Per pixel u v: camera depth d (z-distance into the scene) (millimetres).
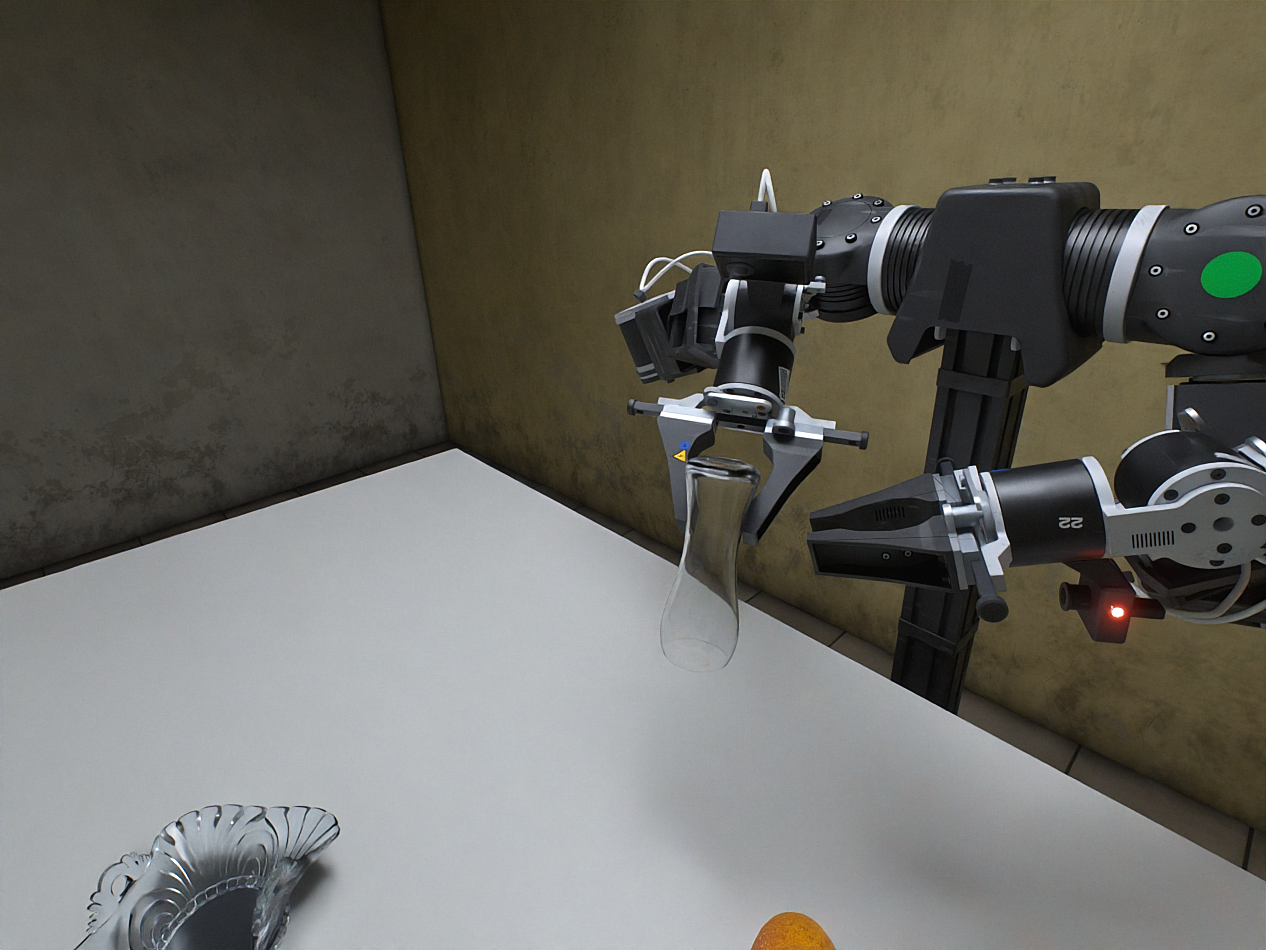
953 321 561
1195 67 1048
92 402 2396
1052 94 1190
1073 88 1166
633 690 637
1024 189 497
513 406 2894
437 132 2678
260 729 609
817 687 632
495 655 692
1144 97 1102
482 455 3251
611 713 611
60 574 874
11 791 555
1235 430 445
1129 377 1234
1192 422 353
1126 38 1096
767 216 437
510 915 446
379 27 2726
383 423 3204
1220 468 308
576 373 2485
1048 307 506
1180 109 1075
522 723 604
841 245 618
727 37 1620
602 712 613
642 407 505
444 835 502
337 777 556
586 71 1990
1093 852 472
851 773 541
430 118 2684
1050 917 432
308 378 2902
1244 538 311
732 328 519
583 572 833
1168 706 1354
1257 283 424
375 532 949
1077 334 522
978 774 535
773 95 1578
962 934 424
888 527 420
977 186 536
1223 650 1256
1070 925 427
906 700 613
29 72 2066
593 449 2554
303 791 544
